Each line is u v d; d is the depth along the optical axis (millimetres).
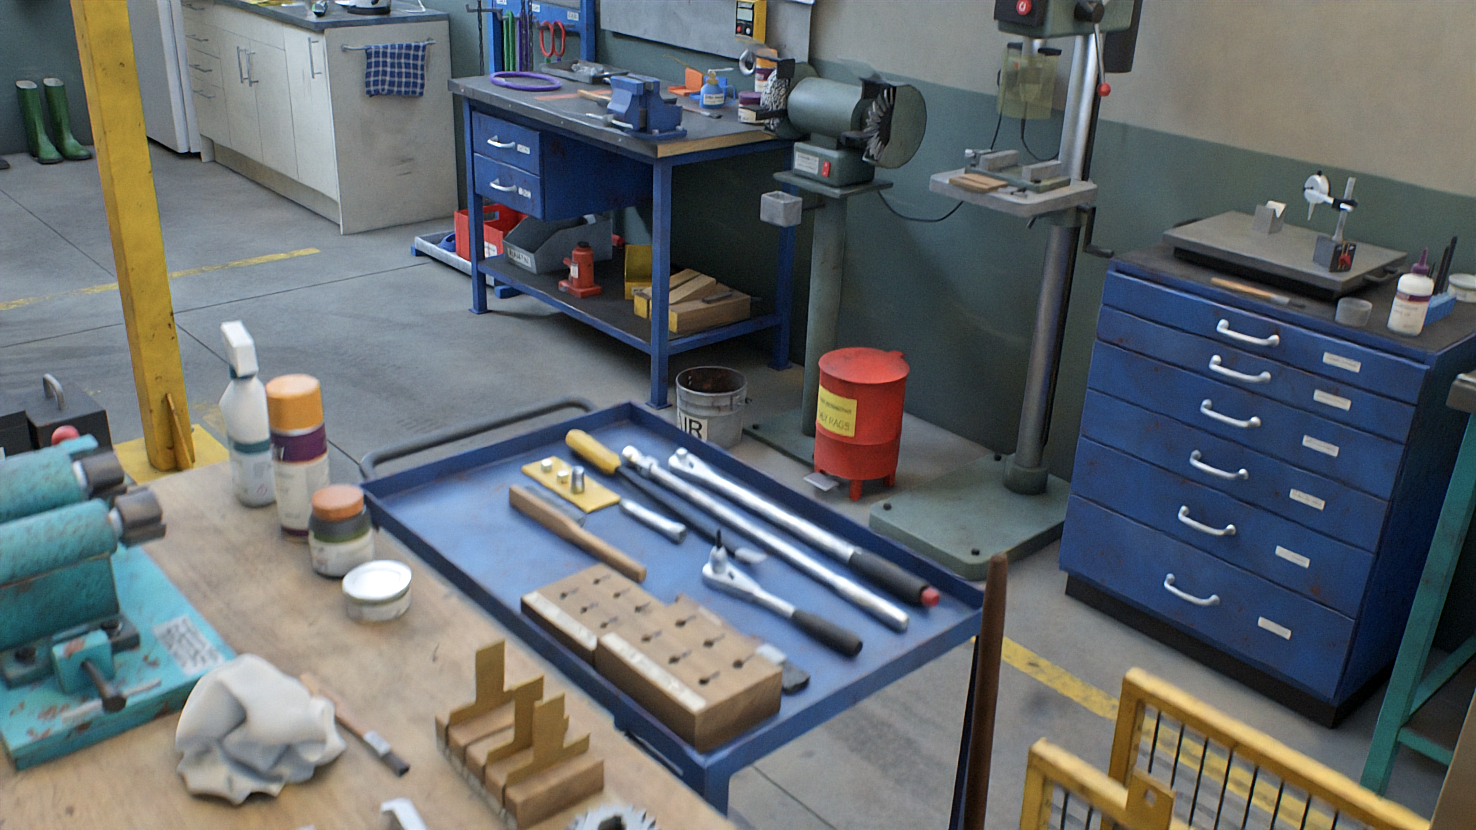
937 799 2491
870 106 3441
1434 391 2408
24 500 1382
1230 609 2790
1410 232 2854
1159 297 2728
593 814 1128
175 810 1178
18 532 1300
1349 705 2772
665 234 3881
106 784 1206
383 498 1819
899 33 3788
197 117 6598
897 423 3543
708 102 4200
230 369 1644
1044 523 3404
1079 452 2986
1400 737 2437
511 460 1946
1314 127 2954
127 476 3359
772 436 3904
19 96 6522
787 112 3634
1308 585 2638
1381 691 2874
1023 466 3540
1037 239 3604
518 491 1798
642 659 1400
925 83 3762
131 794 1195
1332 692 2658
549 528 1757
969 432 3974
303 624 1455
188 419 3554
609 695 1395
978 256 3776
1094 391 2913
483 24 5444
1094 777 1113
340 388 4145
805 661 1506
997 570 1355
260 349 4415
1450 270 2812
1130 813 1079
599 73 4591
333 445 3776
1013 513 3447
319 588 1523
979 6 3555
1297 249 2713
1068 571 3122
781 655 1493
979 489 3566
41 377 4127
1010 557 3293
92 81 3129
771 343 4568
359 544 1537
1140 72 3243
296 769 1204
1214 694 2838
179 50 6511
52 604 1329
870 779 2536
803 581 1666
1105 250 3174
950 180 3025
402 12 5598
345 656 1403
